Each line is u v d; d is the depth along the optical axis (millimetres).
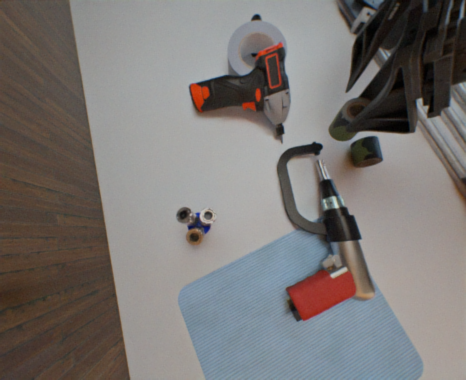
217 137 367
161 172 343
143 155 350
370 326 289
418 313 299
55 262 205
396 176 361
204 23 445
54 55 320
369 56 232
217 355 270
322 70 423
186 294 289
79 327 209
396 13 197
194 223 270
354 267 259
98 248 280
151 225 317
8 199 177
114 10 444
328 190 307
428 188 357
